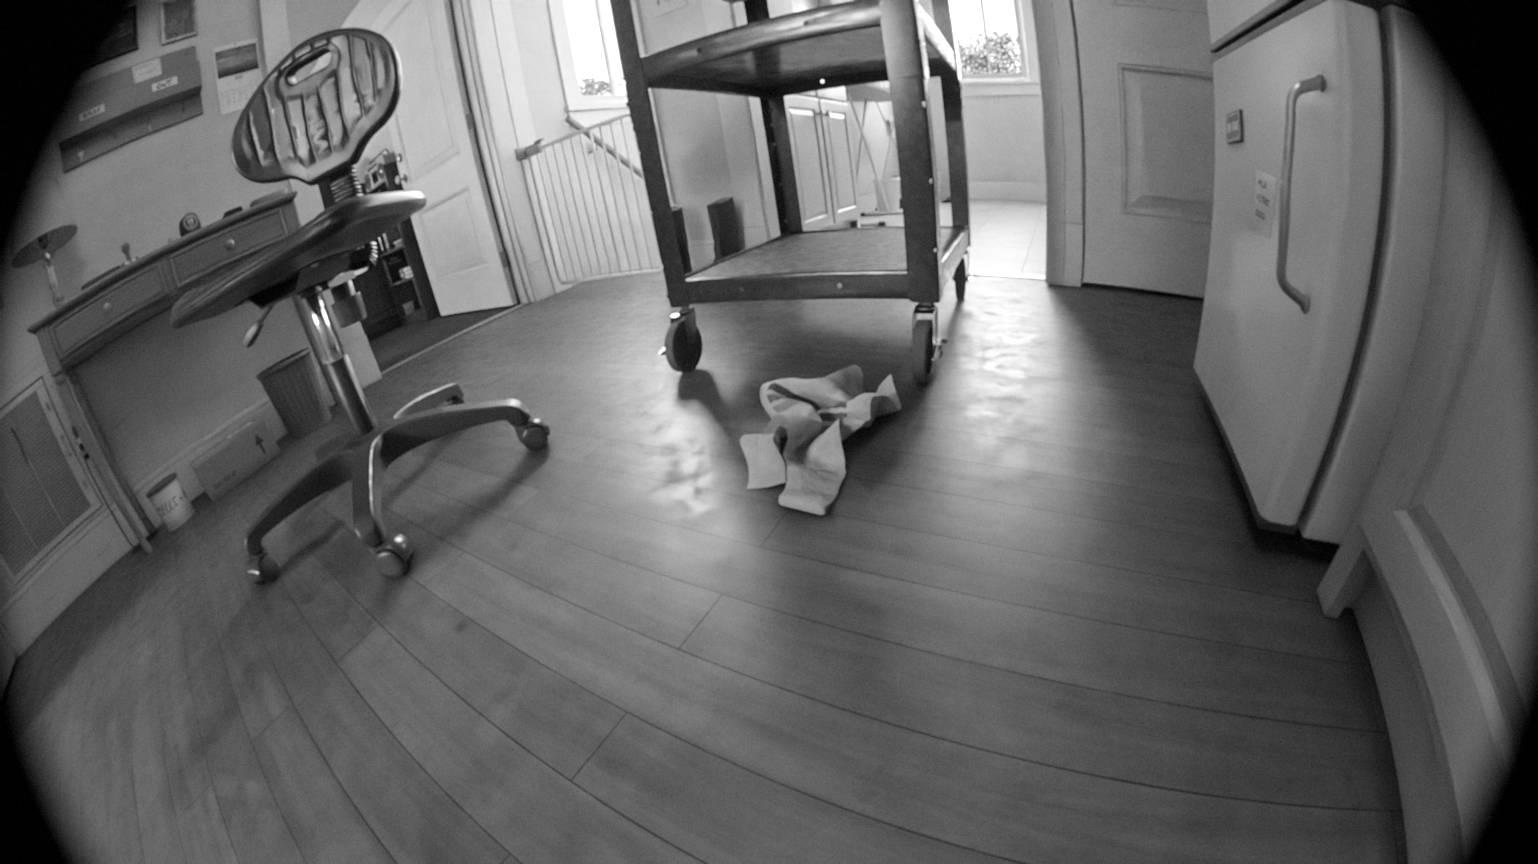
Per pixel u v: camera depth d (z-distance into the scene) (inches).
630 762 15.74
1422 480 8.35
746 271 42.21
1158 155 42.83
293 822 12.89
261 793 13.73
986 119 148.19
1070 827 11.48
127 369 35.60
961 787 13.43
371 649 21.21
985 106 145.63
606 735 16.73
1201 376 27.70
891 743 15.17
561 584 23.96
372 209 22.61
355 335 66.82
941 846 12.03
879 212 136.19
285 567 28.64
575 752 16.19
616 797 14.65
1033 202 152.78
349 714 17.75
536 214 92.45
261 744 15.93
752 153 66.18
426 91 77.96
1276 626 14.49
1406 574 8.49
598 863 12.73
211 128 36.65
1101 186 48.38
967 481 26.19
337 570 27.46
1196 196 42.83
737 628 20.34
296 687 19.07
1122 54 38.27
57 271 22.44
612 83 103.42
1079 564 19.96
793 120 72.37
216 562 30.94
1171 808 10.85
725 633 20.20
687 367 44.69
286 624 23.28
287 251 18.83
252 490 43.43
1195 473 23.30
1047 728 14.35
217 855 10.68
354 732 16.93
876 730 15.66
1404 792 6.92
